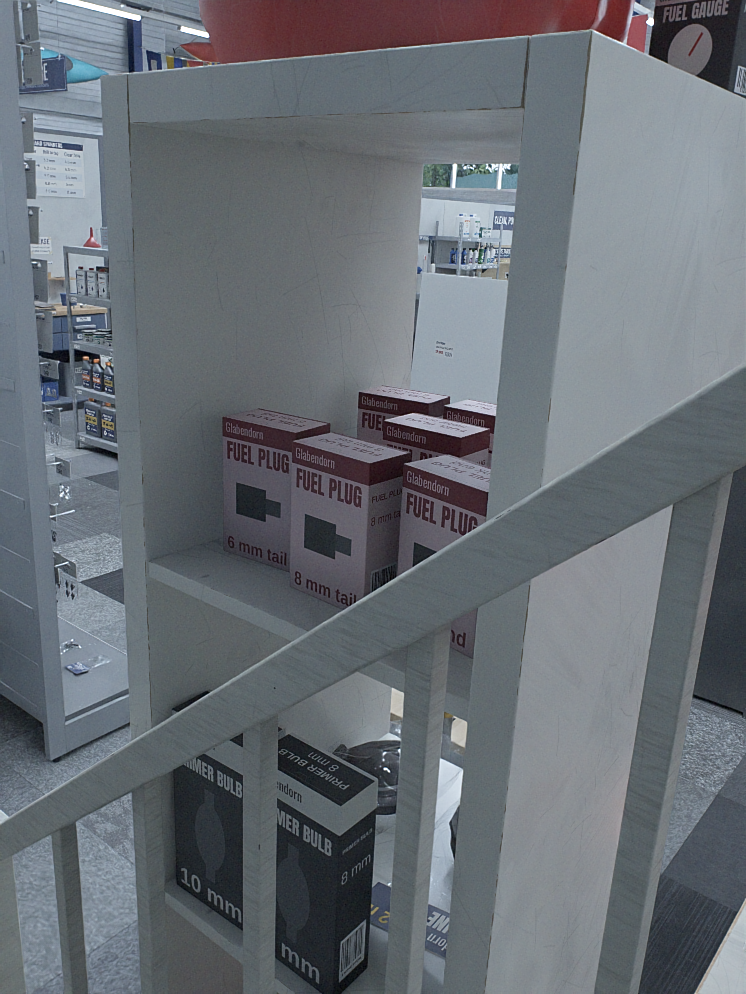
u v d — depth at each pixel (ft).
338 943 2.474
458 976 2.083
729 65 2.050
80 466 20.204
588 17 1.973
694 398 1.092
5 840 2.775
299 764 2.483
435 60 1.600
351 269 2.963
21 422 8.282
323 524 2.279
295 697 1.710
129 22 44.559
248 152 2.497
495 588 1.348
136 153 2.214
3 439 8.586
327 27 2.052
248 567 2.543
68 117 43.212
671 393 2.097
